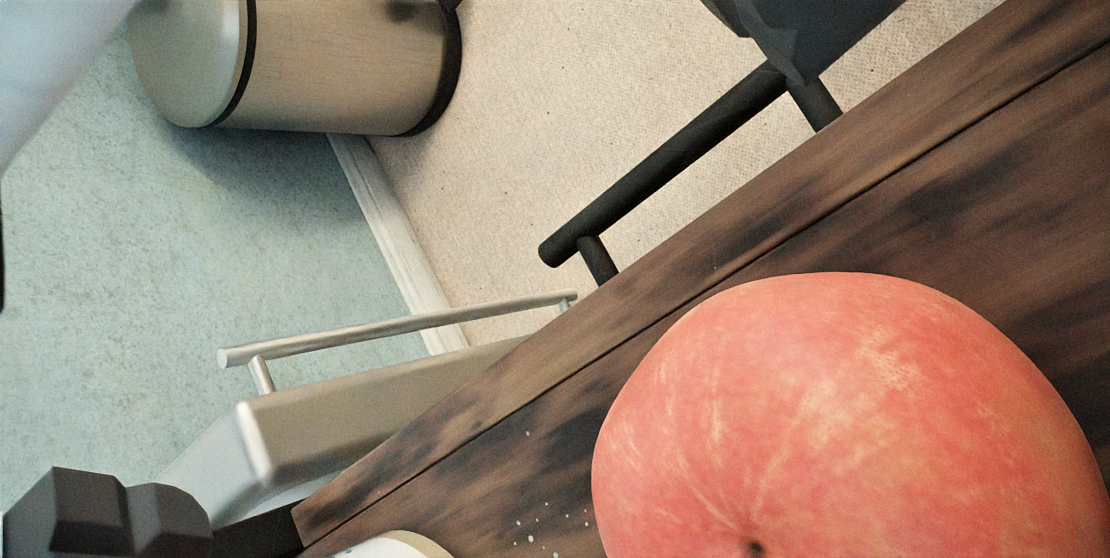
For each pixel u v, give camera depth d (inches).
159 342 44.82
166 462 41.78
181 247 48.71
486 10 54.27
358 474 12.77
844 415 5.04
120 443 40.90
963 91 6.90
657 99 46.71
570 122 50.77
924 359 5.23
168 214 49.34
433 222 59.62
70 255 44.30
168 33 46.18
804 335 5.45
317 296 53.04
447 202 58.47
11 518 3.45
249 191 54.07
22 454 38.07
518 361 10.36
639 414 5.99
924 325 5.46
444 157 58.20
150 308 45.52
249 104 47.26
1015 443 5.01
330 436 17.79
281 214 54.73
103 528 3.37
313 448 17.39
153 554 3.52
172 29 45.87
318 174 58.79
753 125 43.25
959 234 7.02
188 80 46.05
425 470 11.81
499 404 10.66
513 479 10.63
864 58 39.48
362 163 61.50
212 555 13.03
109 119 50.28
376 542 11.60
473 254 57.33
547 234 52.83
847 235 7.60
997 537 4.79
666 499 5.65
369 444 18.38
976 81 6.83
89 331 42.81
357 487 12.82
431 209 59.62
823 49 2.47
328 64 48.71
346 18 48.93
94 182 47.44
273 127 51.29
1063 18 6.45
